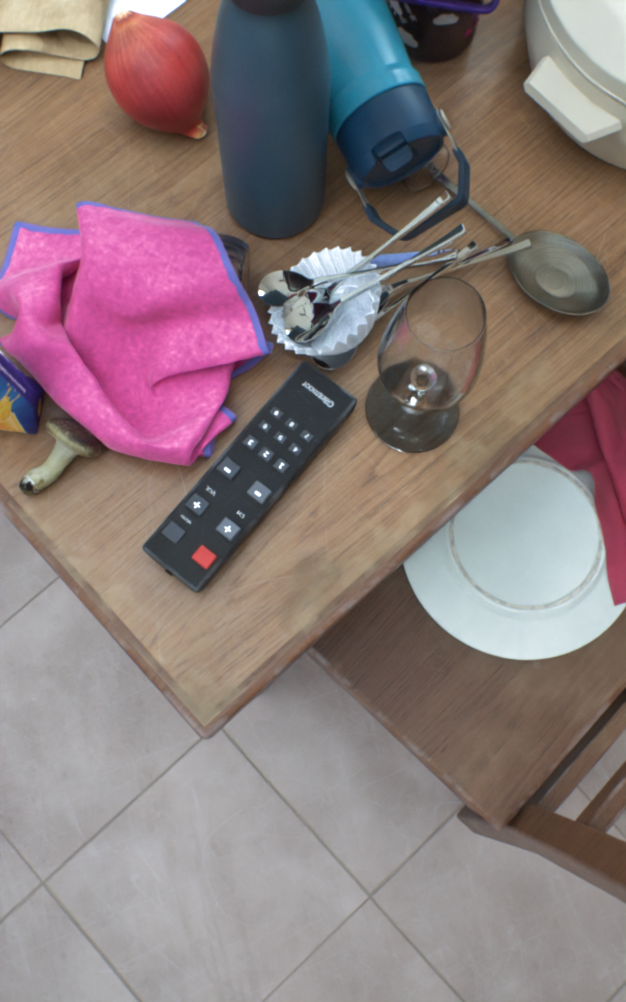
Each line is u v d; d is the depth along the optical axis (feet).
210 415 2.141
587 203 2.377
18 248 2.302
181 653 2.099
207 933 4.259
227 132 1.976
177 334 2.153
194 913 4.276
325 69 1.858
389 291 2.272
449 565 3.092
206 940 4.252
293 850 4.349
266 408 2.165
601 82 2.113
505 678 3.084
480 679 3.081
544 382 2.267
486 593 3.056
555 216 2.367
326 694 4.510
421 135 2.039
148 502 2.174
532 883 4.345
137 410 2.205
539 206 2.372
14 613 4.558
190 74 2.214
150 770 4.410
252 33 1.708
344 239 2.337
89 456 2.125
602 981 4.259
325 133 2.042
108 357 2.191
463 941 4.281
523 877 4.349
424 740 3.033
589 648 3.113
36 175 2.353
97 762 4.412
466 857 4.362
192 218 2.338
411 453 2.218
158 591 2.129
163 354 2.160
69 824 4.347
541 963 4.269
